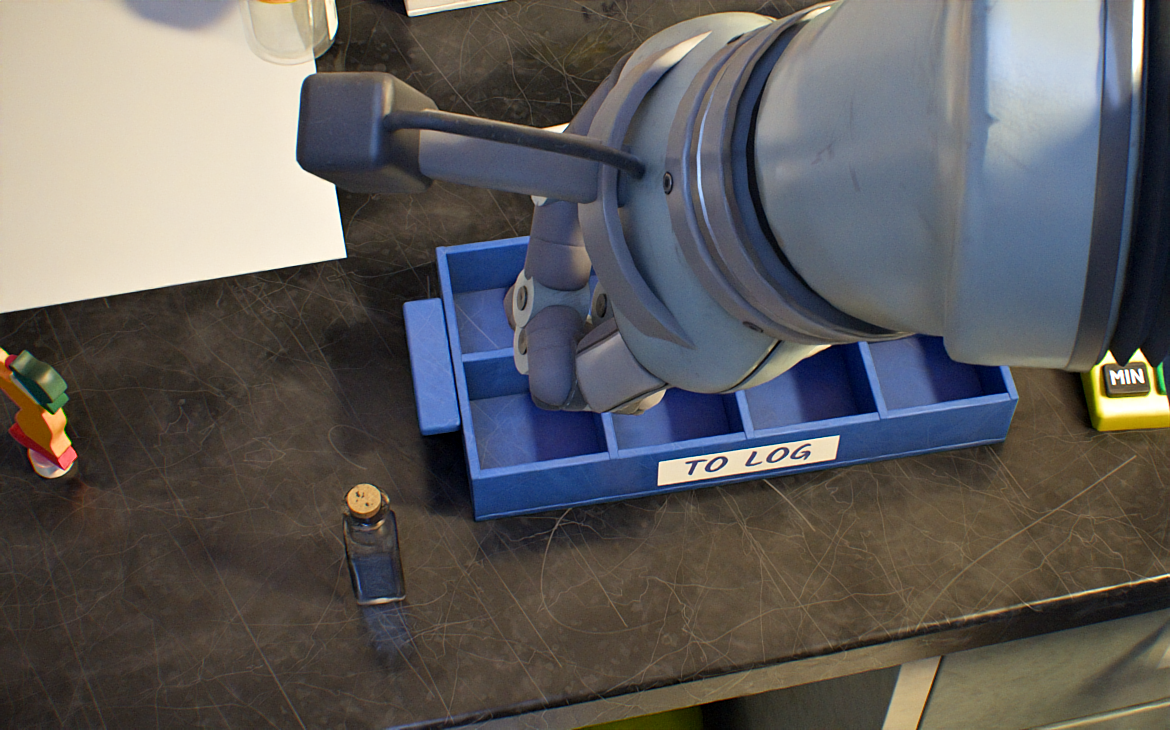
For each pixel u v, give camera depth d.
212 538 0.773
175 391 0.810
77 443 0.794
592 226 0.385
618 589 0.768
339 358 0.822
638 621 0.761
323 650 0.749
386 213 0.865
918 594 0.772
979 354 0.276
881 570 0.778
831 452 0.790
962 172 0.256
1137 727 1.011
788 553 0.780
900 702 0.901
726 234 0.344
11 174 0.867
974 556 0.783
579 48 0.922
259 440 0.798
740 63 0.347
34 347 0.818
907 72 0.286
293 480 0.789
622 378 0.430
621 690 0.746
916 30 0.287
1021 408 0.822
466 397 0.774
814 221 0.315
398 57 0.915
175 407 0.805
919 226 0.290
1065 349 0.272
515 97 0.904
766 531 0.785
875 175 0.295
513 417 0.805
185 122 0.887
